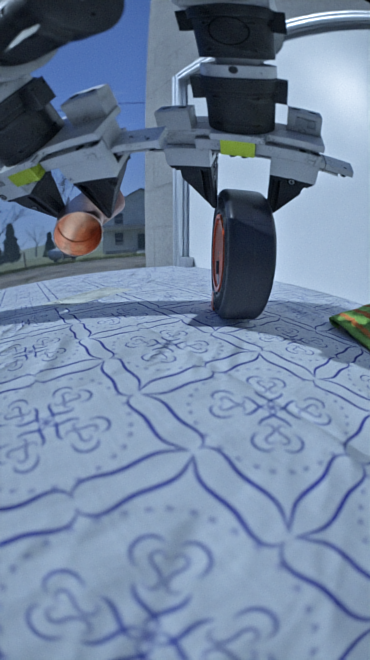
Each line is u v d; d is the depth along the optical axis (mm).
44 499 82
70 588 51
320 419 124
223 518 78
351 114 259
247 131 133
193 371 177
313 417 127
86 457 105
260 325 272
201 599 51
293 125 129
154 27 503
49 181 183
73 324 279
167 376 171
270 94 100
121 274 706
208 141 158
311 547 62
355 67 152
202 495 88
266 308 345
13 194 168
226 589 53
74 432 119
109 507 82
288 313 325
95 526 74
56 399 145
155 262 1212
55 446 109
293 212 509
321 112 313
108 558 63
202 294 422
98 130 105
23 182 138
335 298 465
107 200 180
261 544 66
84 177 146
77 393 151
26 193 167
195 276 641
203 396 149
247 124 127
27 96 74
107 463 102
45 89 78
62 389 155
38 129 103
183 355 201
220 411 136
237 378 168
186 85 575
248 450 108
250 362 189
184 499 86
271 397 146
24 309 366
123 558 64
